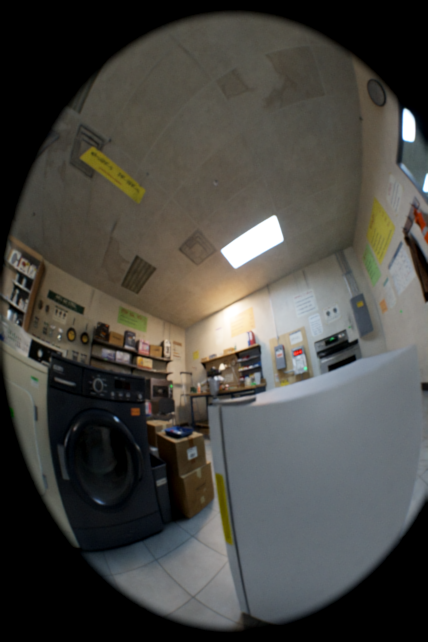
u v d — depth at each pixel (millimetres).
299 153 1207
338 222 2062
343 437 135
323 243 2552
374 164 746
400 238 820
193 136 1008
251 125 976
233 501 218
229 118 902
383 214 1033
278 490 173
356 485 94
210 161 1299
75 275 1801
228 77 509
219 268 2959
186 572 196
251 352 3539
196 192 1605
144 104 506
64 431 228
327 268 2858
